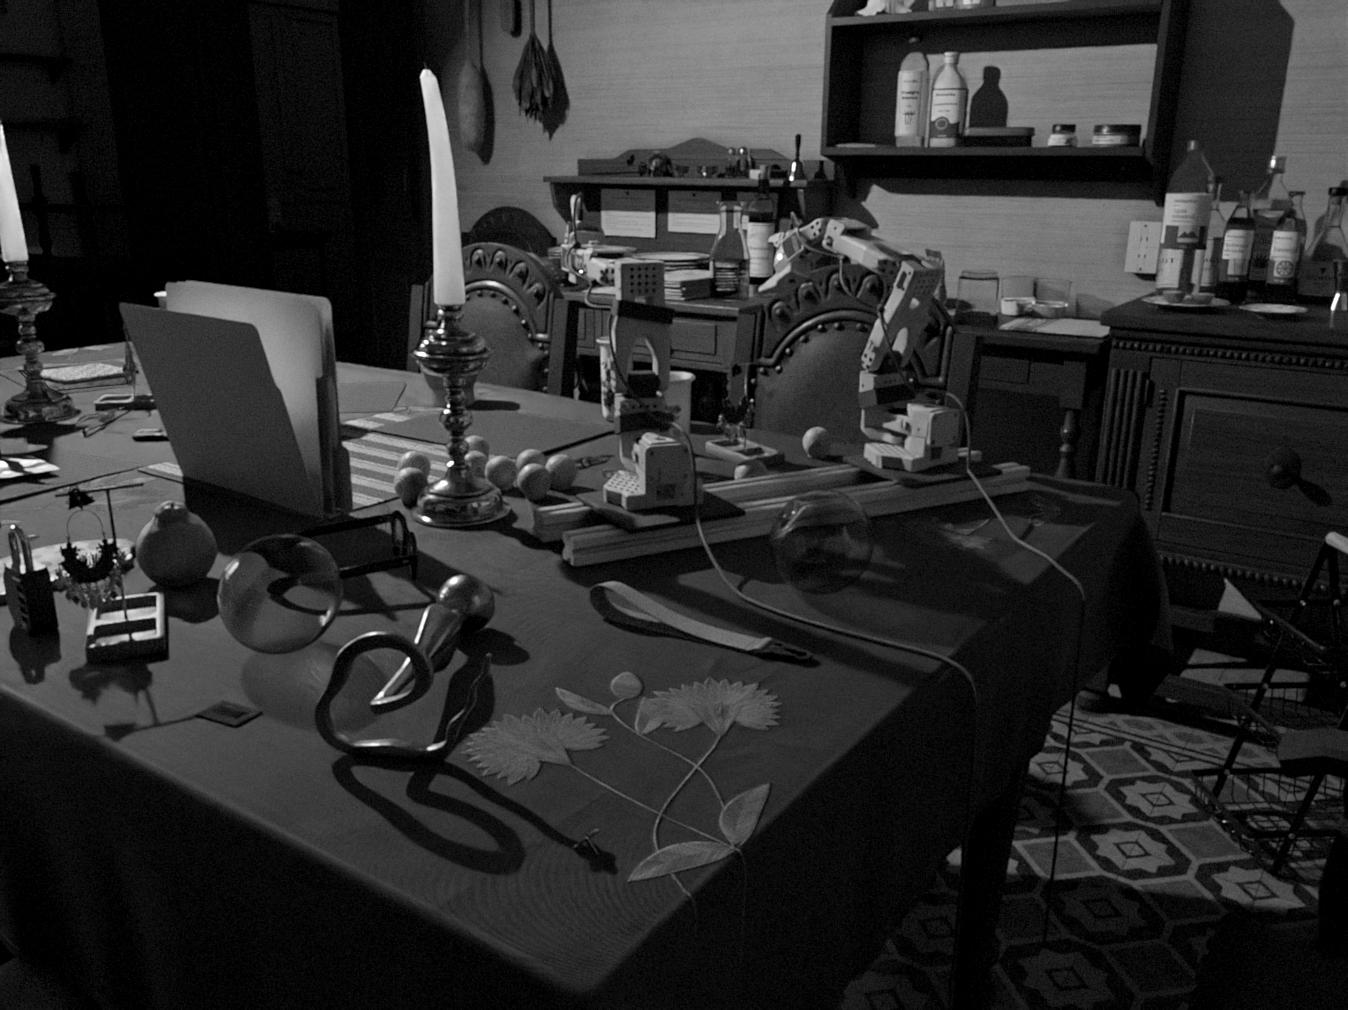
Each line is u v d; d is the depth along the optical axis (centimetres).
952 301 292.4
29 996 93.2
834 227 139.3
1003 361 249.9
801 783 73.5
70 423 171.8
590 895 62.3
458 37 365.7
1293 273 224.0
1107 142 248.0
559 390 198.5
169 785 73.4
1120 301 268.9
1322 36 234.0
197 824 71.7
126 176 468.5
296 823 68.8
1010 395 289.6
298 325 122.0
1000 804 145.4
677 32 319.7
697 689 86.7
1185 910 179.0
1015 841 196.9
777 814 69.9
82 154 505.6
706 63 316.8
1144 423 222.1
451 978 59.6
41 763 83.0
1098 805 208.1
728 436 151.3
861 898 82.9
